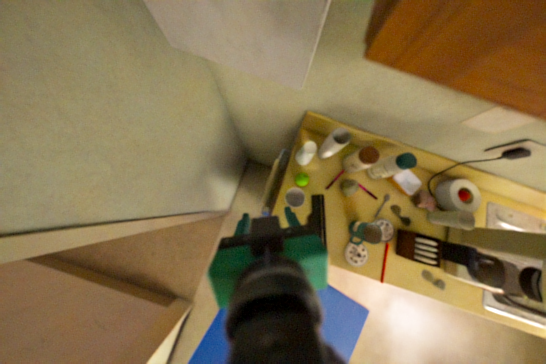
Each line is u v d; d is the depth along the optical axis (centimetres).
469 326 140.2
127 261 131.5
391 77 36.0
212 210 102.4
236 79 53.2
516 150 42.0
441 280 56.9
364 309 51.8
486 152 46.9
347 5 26.9
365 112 48.6
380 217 60.5
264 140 96.8
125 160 34.9
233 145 100.4
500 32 7.1
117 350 82.8
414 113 43.2
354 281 140.7
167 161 47.7
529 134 38.3
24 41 18.4
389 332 134.9
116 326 94.1
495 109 35.1
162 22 27.7
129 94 31.2
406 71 9.9
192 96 48.9
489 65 8.3
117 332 91.1
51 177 24.3
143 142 37.7
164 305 119.4
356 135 58.7
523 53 7.5
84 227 30.5
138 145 36.7
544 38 6.9
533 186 56.2
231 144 96.3
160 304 119.1
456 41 7.8
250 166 154.1
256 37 24.8
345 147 65.1
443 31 7.7
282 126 73.3
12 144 19.9
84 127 26.2
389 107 43.9
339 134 51.6
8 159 20.0
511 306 59.0
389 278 56.5
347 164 59.1
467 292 57.4
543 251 39.4
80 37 22.5
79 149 26.5
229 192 128.4
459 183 59.6
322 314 8.6
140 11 28.5
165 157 46.3
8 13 16.9
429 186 63.6
